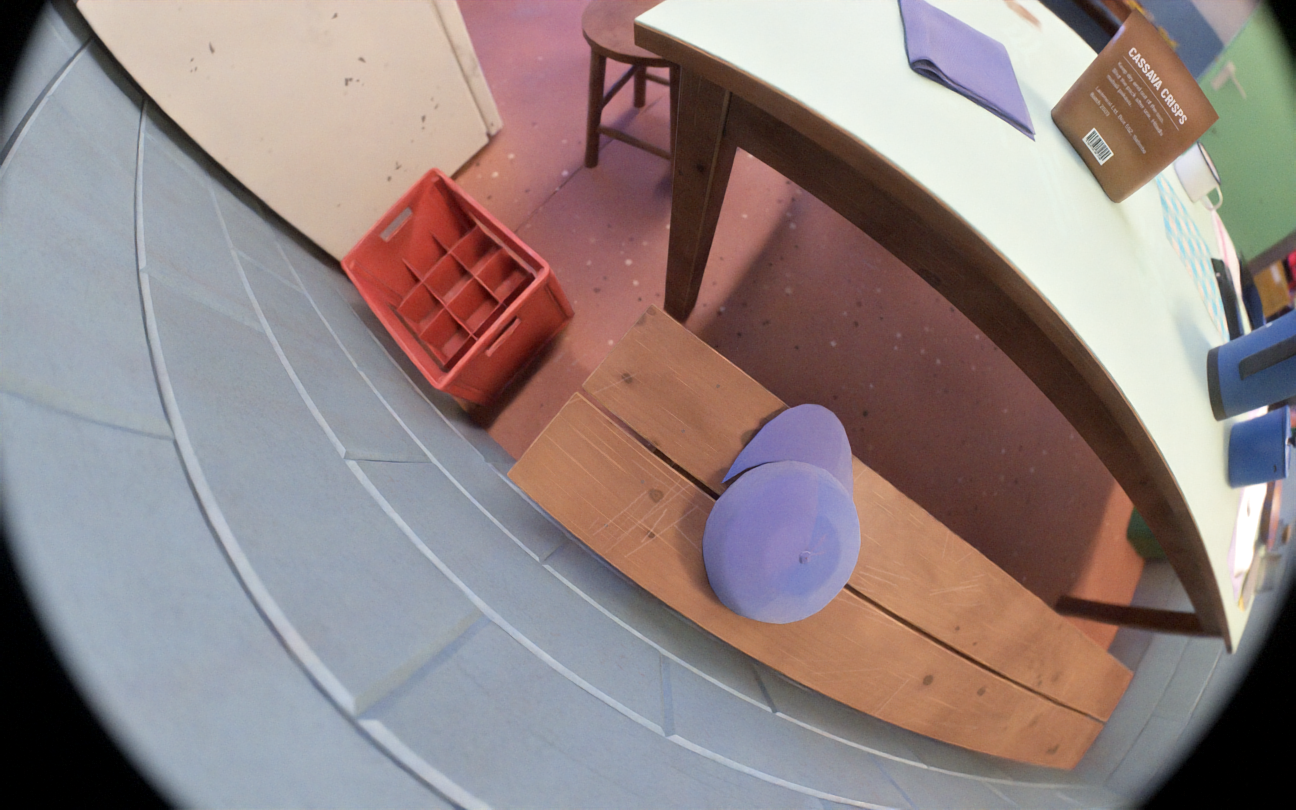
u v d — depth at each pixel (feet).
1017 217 0.823
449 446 2.057
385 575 0.776
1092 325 0.737
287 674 0.318
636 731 0.807
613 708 0.890
